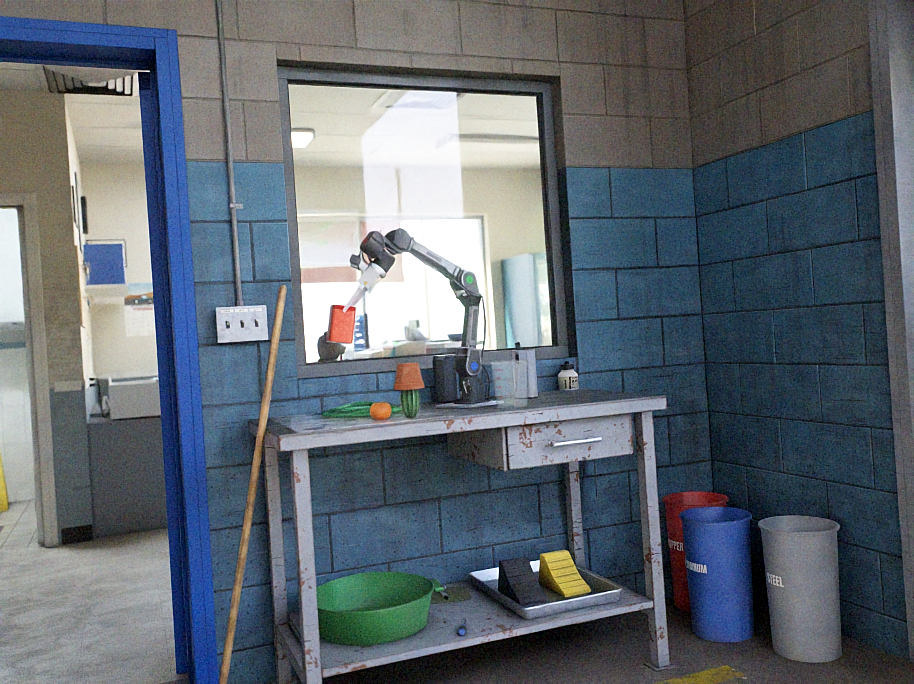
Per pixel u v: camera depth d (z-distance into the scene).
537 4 3.268
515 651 2.955
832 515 2.937
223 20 2.829
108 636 3.404
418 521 3.041
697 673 2.682
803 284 2.993
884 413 2.710
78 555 4.827
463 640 2.485
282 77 2.967
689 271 3.502
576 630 3.120
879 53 2.636
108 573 4.383
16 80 4.920
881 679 2.568
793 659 2.740
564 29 3.309
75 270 5.186
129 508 5.329
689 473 3.479
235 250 2.807
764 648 2.851
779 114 3.052
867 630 2.830
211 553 2.776
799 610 2.718
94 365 7.069
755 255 3.209
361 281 2.587
